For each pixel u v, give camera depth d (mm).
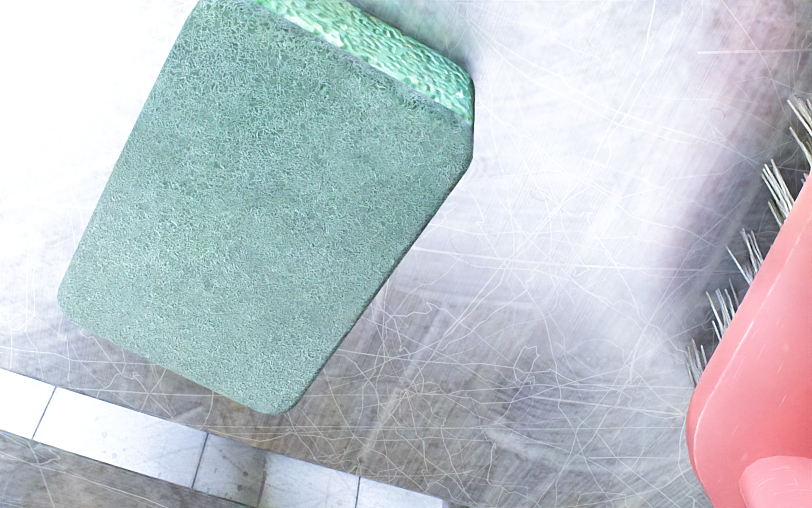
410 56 224
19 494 355
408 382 294
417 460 312
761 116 239
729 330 239
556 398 294
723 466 255
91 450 1248
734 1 224
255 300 240
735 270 265
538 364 287
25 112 253
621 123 243
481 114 245
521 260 268
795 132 241
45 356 300
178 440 1306
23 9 237
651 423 297
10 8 237
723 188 251
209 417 308
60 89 248
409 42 230
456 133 212
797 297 224
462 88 227
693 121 241
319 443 311
